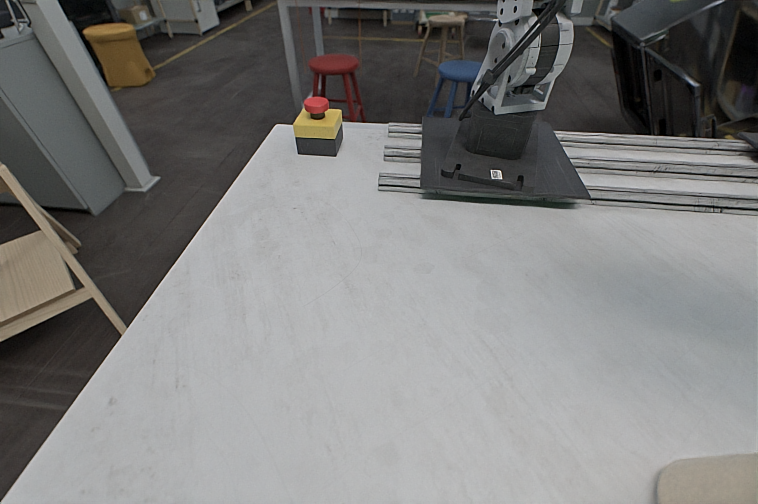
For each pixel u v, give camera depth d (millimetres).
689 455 259
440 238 433
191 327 339
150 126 2352
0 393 1042
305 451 261
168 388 296
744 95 1732
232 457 258
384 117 2458
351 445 264
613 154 584
